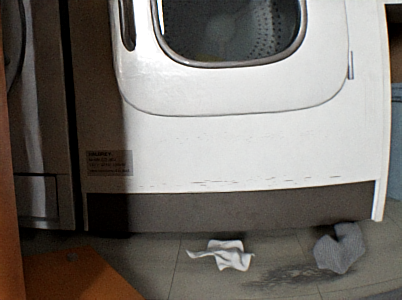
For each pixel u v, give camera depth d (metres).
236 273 0.568
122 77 0.720
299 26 0.607
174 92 0.686
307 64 0.599
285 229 0.692
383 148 0.600
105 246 0.752
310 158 0.635
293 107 0.615
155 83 0.697
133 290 0.547
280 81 0.618
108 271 0.619
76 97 0.789
